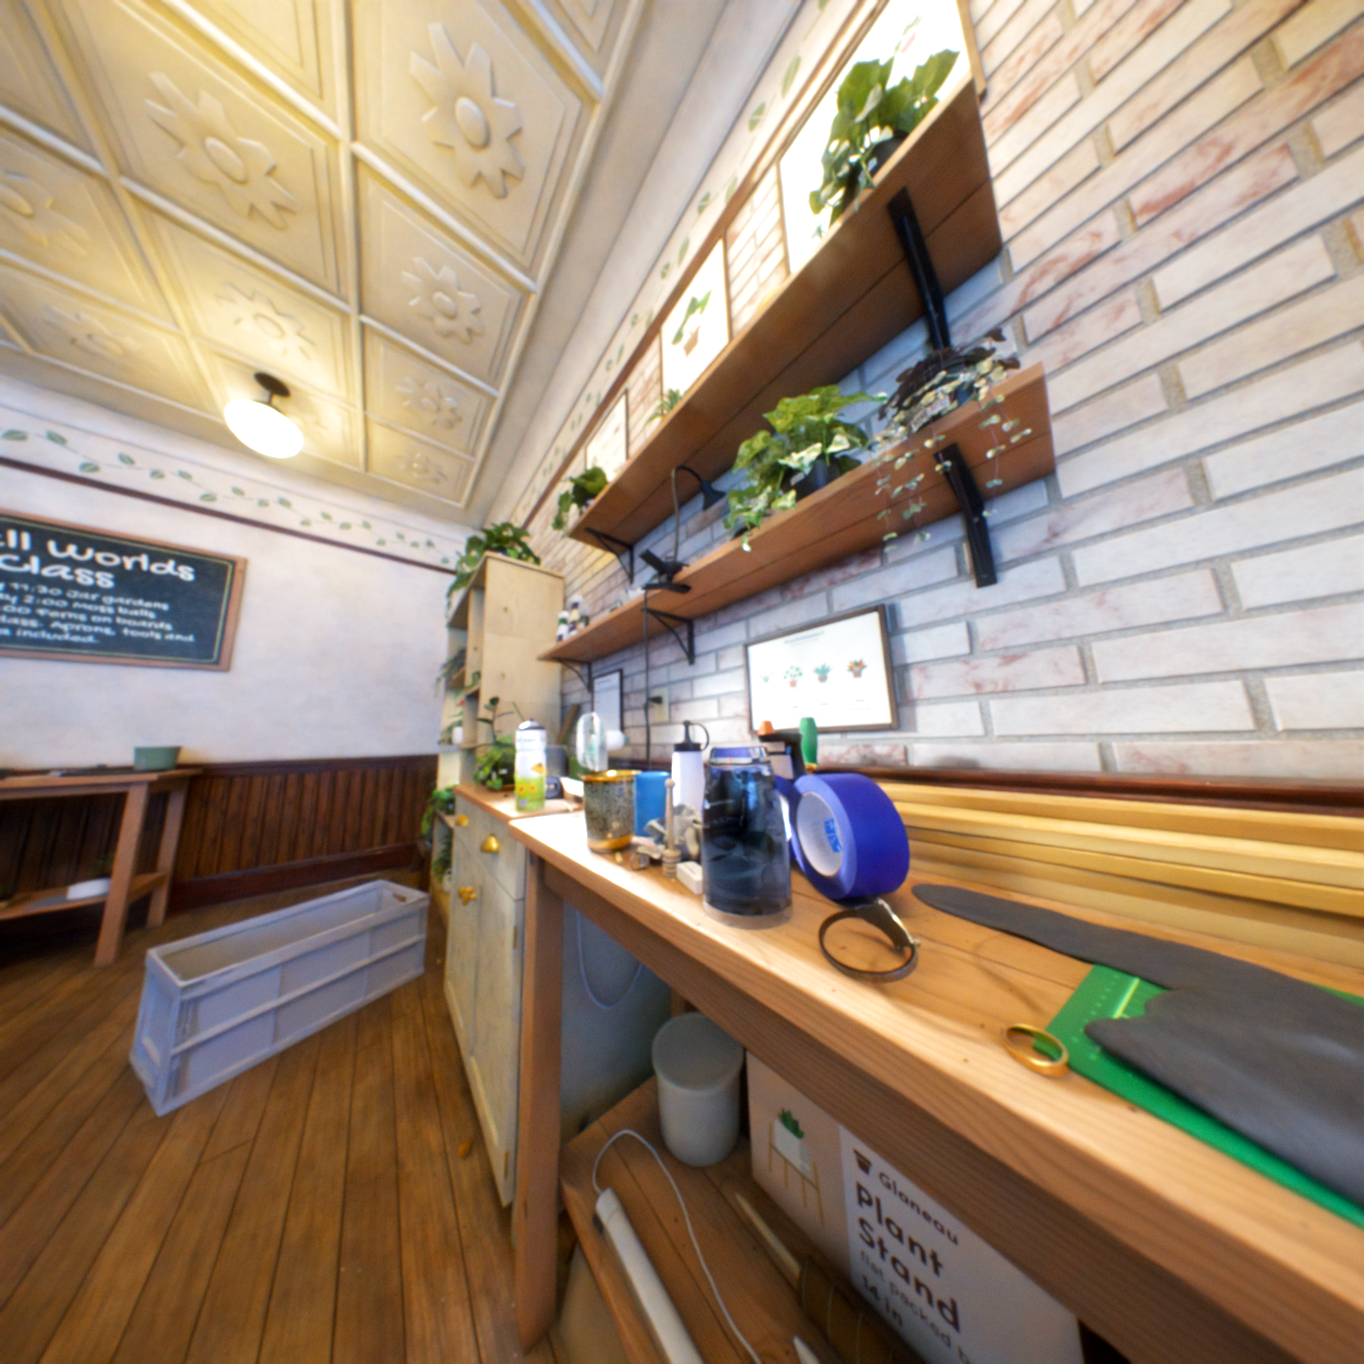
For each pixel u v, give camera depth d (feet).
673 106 3.537
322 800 7.819
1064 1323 1.075
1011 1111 0.446
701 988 1.042
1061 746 1.490
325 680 8.137
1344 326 1.100
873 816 0.945
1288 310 1.174
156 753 6.041
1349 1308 0.290
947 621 1.836
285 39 3.140
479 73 3.312
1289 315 1.172
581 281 4.858
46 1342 1.769
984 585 1.711
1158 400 1.364
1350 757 1.045
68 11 3.002
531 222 4.281
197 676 6.959
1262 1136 0.377
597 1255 1.603
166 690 6.701
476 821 3.304
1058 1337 1.082
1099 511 1.458
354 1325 1.795
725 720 2.970
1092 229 1.533
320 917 4.652
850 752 2.155
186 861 6.567
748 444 1.841
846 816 0.938
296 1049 3.465
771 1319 1.414
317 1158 2.535
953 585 1.821
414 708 9.151
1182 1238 0.350
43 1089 3.119
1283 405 1.167
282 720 7.618
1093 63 1.570
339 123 3.568
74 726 6.043
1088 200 1.550
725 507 3.149
